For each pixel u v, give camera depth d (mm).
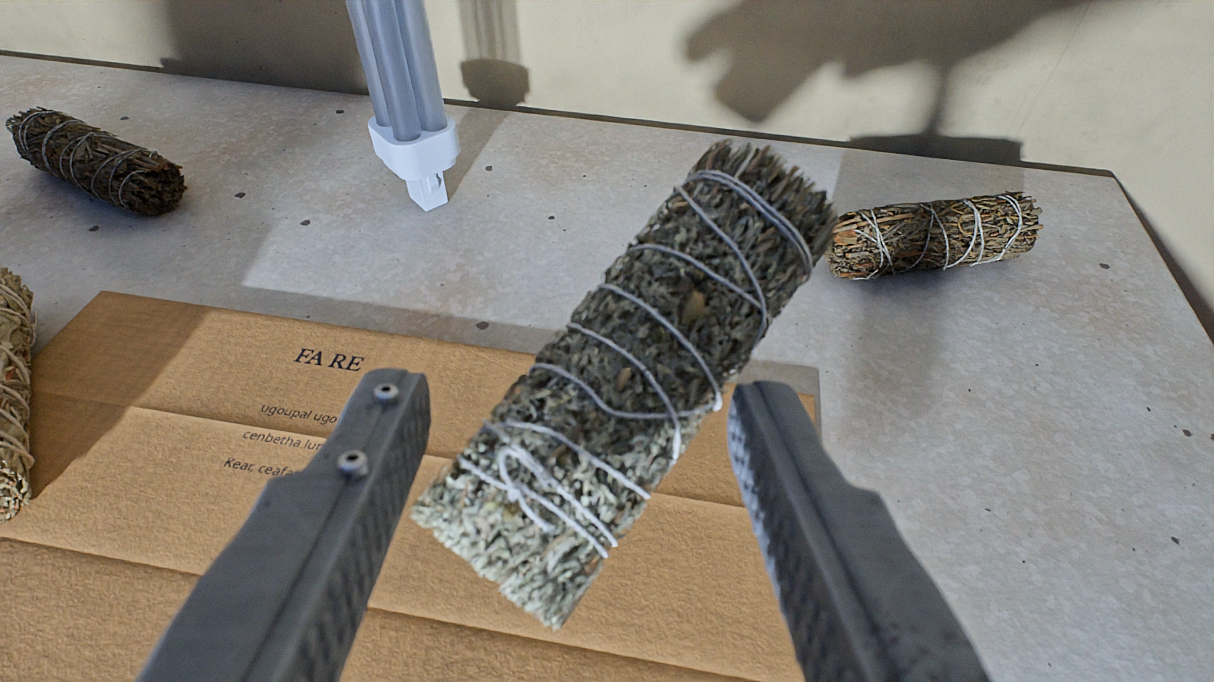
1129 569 211
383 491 99
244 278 294
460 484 115
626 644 188
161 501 215
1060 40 331
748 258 136
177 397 243
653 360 123
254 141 369
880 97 367
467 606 194
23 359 233
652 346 121
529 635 189
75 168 311
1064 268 311
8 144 362
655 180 352
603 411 119
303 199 334
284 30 399
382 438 104
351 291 290
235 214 325
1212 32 317
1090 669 191
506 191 342
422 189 320
